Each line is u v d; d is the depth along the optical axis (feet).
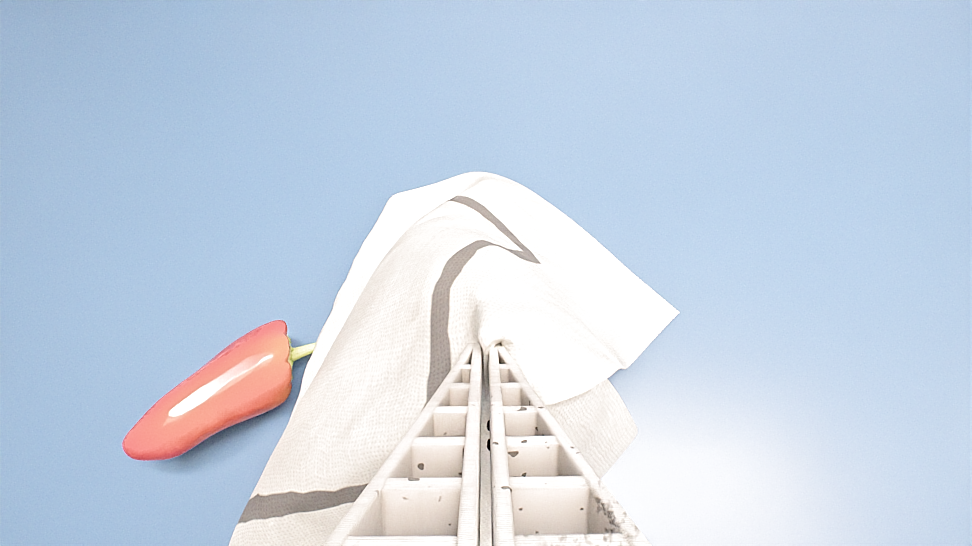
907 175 0.985
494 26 1.238
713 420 0.772
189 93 1.158
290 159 1.050
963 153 1.008
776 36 1.193
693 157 1.021
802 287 0.875
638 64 1.158
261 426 0.788
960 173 0.984
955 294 0.860
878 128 1.046
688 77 1.133
